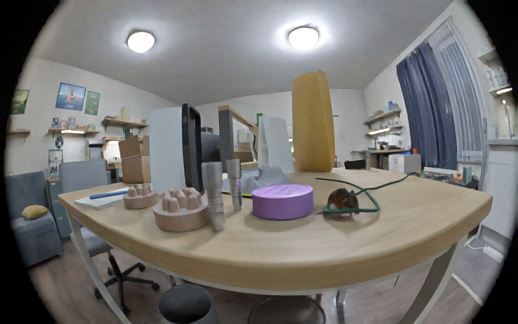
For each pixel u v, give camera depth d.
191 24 1.372
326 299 0.649
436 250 0.067
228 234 0.136
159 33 1.332
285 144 0.574
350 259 0.082
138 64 1.802
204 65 2.458
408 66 1.568
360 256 0.082
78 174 0.560
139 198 0.206
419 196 0.149
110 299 0.297
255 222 0.162
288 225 0.148
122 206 0.212
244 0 1.137
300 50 2.235
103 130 1.821
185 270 0.103
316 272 0.086
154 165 0.309
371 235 0.101
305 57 2.452
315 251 0.098
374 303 0.499
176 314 0.452
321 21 1.474
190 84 3.098
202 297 0.538
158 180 0.310
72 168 0.514
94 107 1.550
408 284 0.500
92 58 1.034
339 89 3.888
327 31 1.670
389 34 1.349
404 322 0.115
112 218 0.151
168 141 0.330
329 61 2.527
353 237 0.106
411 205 0.131
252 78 3.265
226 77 3.078
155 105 3.190
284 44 2.074
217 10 1.236
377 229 0.108
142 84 2.481
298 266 0.088
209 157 0.834
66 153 1.062
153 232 0.131
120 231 0.121
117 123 2.095
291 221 0.157
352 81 3.320
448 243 0.063
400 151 2.460
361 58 2.239
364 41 1.720
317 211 0.176
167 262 0.106
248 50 2.198
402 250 0.074
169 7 0.966
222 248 0.112
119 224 0.137
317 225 0.140
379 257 0.078
